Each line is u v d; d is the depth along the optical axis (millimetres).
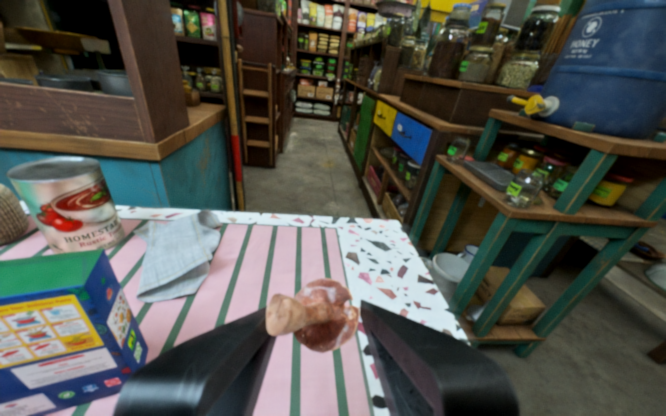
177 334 263
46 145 527
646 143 660
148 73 502
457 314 929
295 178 2540
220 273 341
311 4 4261
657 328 1398
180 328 269
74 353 175
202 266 329
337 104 5357
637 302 1564
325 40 4546
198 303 297
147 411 57
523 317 1068
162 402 57
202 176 828
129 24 441
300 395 229
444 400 59
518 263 848
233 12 851
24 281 149
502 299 904
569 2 3943
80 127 516
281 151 3129
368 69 2540
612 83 663
